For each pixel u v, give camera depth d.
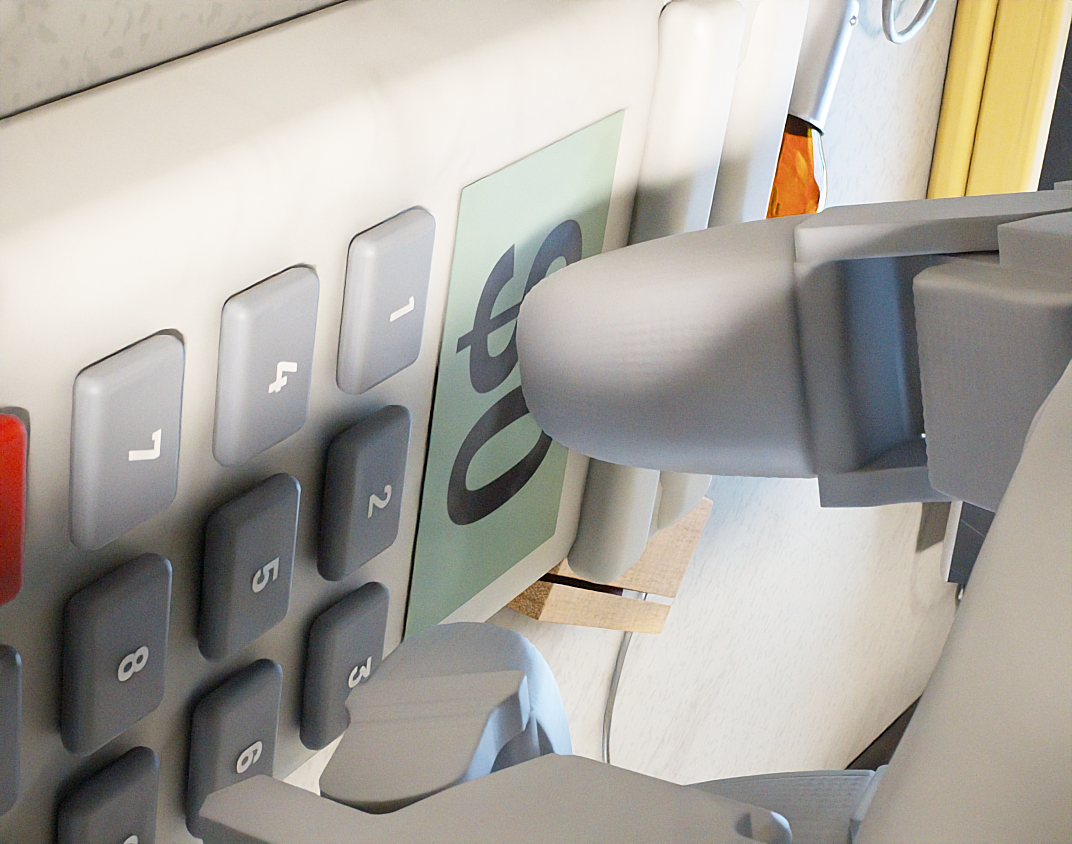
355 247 0.203
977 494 0.181
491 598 0.266
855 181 0.420
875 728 0.612
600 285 0.205
